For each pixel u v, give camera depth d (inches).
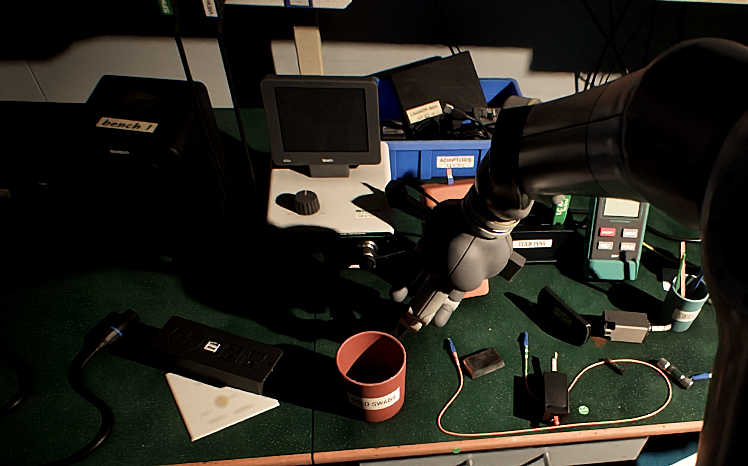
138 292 33.45
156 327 32.21
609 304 36.70
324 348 32.56
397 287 30.42
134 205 31.68
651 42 47.29
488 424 30.85
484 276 26.73
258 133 42.91
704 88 10.53
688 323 35.41
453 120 41.72
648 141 11.50
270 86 31.96
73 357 30.59
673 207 11.34
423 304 27.63
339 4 28.37
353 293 35.06
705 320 36.76
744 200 8.37
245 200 38.71
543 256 37.95
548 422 31.12
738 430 9.28
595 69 48.35
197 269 34.88
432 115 43.30
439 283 26.63
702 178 10.09
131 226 32.13
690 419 32.35
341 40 43.67
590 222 35.86
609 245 36.07
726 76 10.38
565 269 38.08
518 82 48.23
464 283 26.10
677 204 11.08
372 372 31.58
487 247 25.54
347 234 33.71
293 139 33.89
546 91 49.20
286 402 30.36
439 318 30.93
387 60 45.29
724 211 8.82
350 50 44.31
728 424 9.47
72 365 30.32
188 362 29.91
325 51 44.10
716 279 9.15
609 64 48.19
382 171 36.70
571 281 37.51
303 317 33.64
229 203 36.46
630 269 36.76
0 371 29.69
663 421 32.09
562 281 37.43
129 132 28.99
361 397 28.36
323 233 33.40
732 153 8.74
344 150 34.74
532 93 49.16
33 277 33.30
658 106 11.33
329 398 30.76
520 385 32.48
